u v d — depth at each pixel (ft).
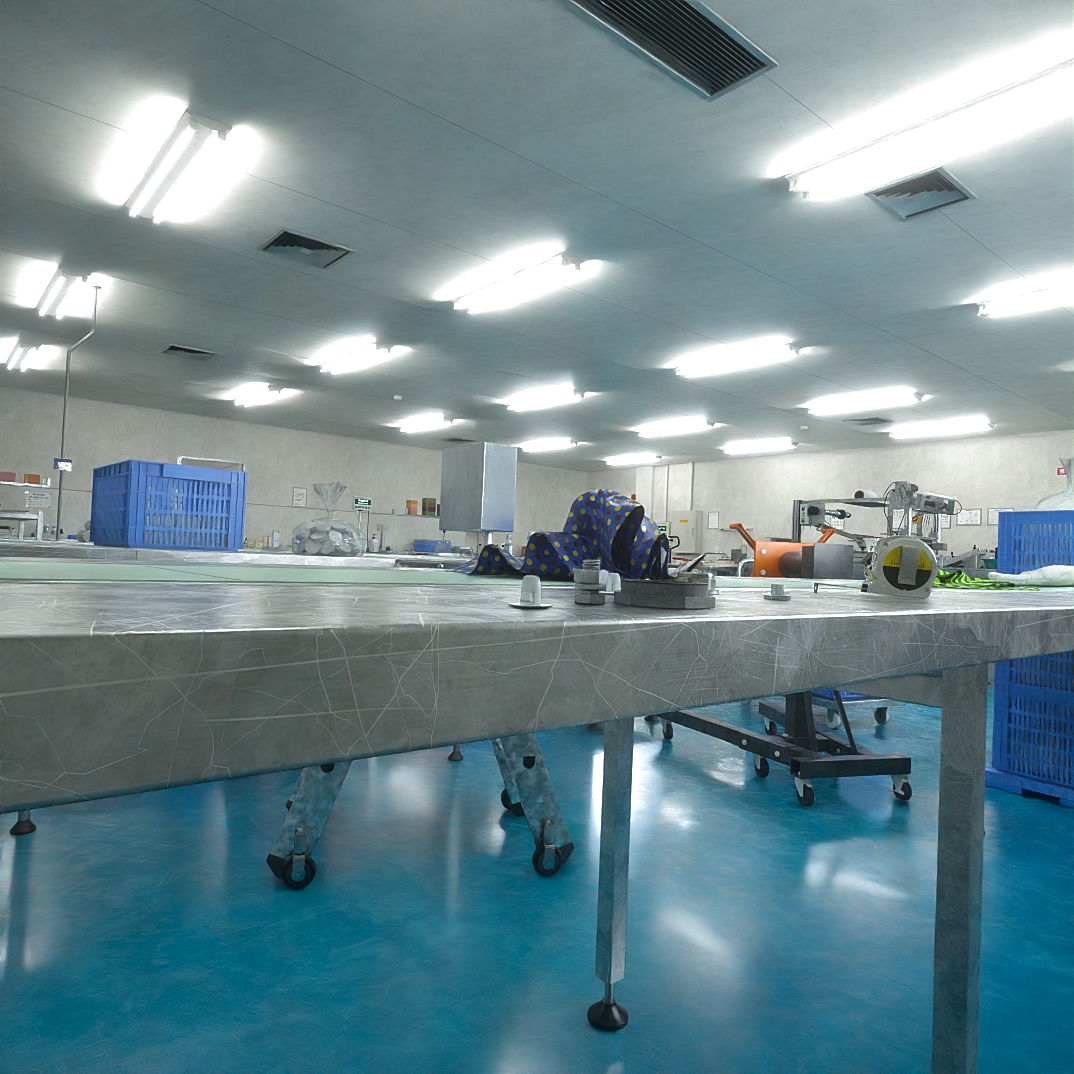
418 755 9.630
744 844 7.029
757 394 27.779
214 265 17.201
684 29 9.802
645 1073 3.824
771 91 10.056
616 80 9.964
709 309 18.749
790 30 8.900
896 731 12.316
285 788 8.091
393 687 0.838
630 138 11.316
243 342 23.638
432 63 9.777
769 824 7.605
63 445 18.520
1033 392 25.730
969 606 2.004
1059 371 22.997
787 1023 4.295
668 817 7.686
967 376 24.025
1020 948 5.279
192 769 0.703
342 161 12.345
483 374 26.492
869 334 20.190
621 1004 4.411
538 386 27.990
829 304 18.026
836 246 14.787
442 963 4.770
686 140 11.306
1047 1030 4.333
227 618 0.830
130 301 20.052
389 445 44.111
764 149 11.460
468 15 8.878
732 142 11.308
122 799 7.532
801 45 9.148
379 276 17.451
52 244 16.370
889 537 2.478
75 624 0.710
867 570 2.521
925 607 1.833
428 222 14.488
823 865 6.610
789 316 19.018
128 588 1.272
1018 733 9.138
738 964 4.908
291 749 0.764
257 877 5.893
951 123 10.322
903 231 14.014
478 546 47.564
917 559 2.429
